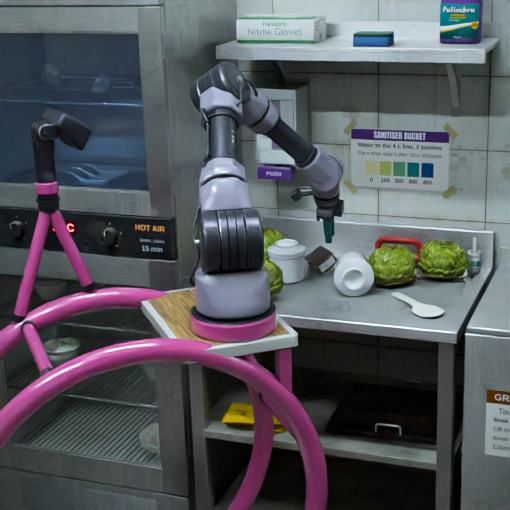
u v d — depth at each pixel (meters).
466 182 2.990
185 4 2.747
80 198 2.855
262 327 2.229
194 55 2.822
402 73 2.961
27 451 3.175
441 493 2.724
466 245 3.020
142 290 2.484
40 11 2.732
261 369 2.248
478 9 2.703
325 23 2.934
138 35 2.663
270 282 2.766
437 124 2.970
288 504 3.119
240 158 3.183
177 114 2.754
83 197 2.851
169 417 2.964
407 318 2.658
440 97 2.945
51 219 2.384
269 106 2.585
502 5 2.818
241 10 3.067
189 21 2.777
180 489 3.023
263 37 2.883
